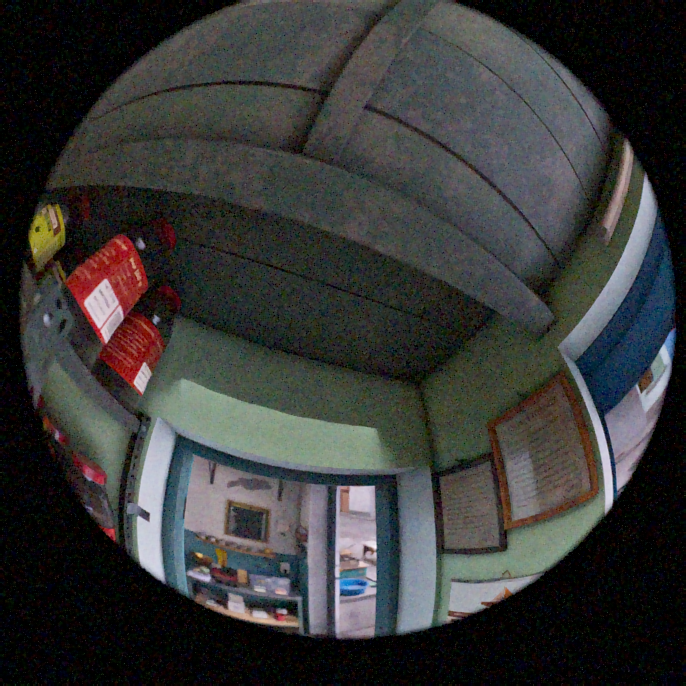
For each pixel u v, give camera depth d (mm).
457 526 276
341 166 227
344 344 574
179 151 129
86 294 110
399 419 584
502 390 398
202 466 1291
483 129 166
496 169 203
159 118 120
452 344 582
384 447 497
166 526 160
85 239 269
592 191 157
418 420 603
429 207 260
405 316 508
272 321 521
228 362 499
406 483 526
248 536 933
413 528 376
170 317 382
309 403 520
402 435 544
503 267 229
